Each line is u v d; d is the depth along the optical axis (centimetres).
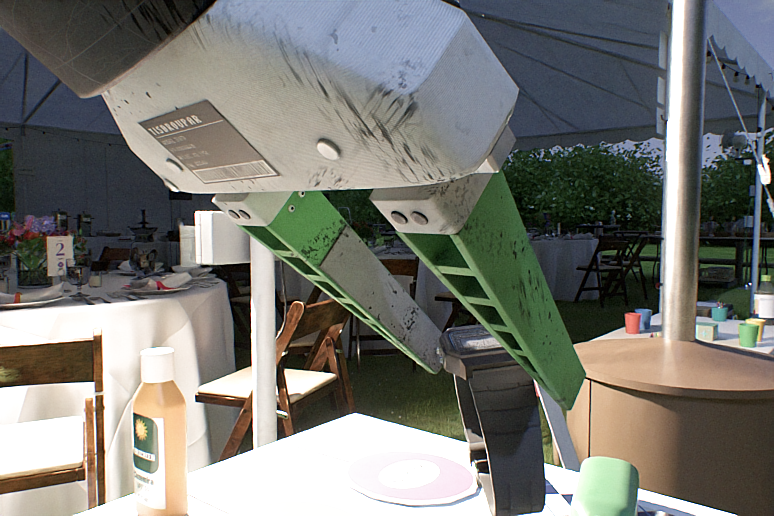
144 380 62.4
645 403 111.9
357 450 81.9
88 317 201.8
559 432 93.0
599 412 119.2
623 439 115.1
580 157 2334.3
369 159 12.7
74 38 12.0
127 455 211.4
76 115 957.5
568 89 905.3
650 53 707.7
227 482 72.2
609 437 117.4
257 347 133.7
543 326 18.7
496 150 12.4
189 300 233.7
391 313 23.8
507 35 809.6
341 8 11.5
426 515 64.1
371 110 11.4
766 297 289.8
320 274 21.8
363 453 80.9
